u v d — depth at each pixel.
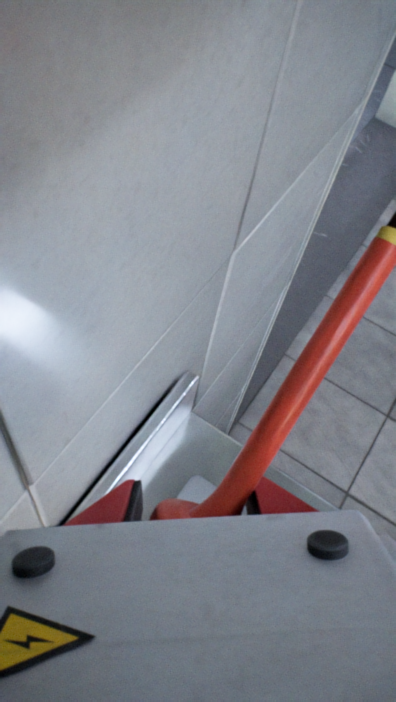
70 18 0.140
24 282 0.184
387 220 1.514
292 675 0.063
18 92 0.138
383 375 1.268
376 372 1.270
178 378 0.461
